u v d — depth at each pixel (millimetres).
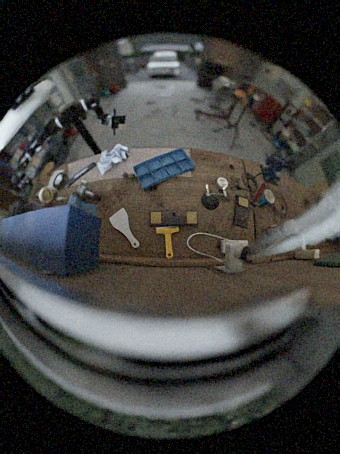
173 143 1568
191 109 1711
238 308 72
